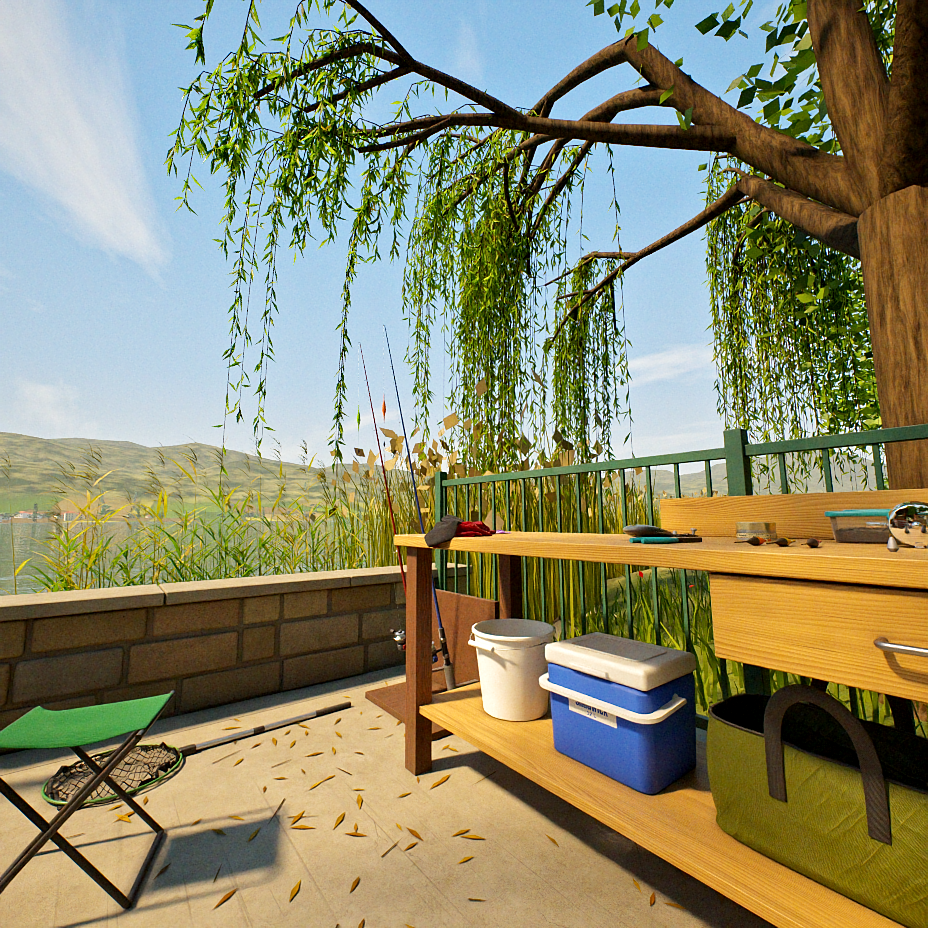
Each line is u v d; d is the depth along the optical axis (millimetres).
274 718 2076
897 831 758
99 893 1107
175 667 2112
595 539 1281
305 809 1423
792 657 758
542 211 4755
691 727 1223
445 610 2416
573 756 1267
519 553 1241
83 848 1260
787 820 876
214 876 1158
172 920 1031
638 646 1335
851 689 1365
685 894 1093
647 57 3664
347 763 1690
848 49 2664
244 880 1144
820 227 3491
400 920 1027
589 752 1227
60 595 2016
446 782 1564
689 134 3438
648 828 987
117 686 1994
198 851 1246
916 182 2418
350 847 1257
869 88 2602
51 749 1807
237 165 3378
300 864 1196
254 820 1373
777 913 776
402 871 1170
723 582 849
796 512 1243
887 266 2469
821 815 836
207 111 3334
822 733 1041
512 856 1220
